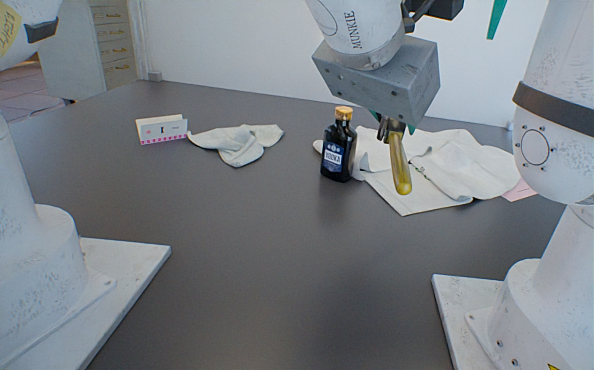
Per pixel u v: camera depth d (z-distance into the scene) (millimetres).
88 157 603
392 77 335
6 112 2359
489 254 520
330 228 522
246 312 369
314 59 376
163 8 984
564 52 185
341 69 363
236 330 348
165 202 519
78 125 709
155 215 489
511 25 1011
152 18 995
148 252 408
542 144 203
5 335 276
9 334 279
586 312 287
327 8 266
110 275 371
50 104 2583
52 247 300
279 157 710
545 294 313
